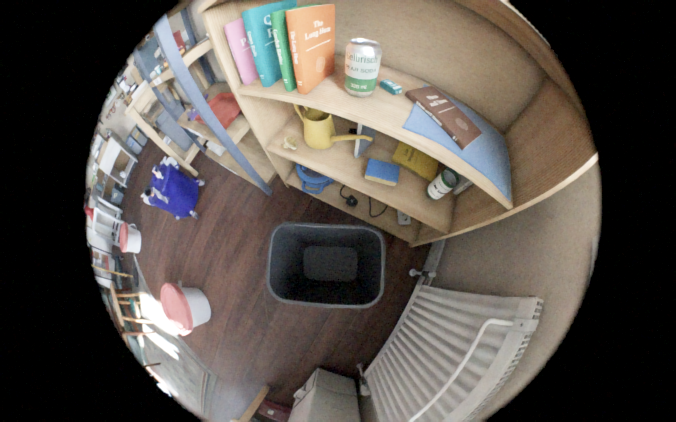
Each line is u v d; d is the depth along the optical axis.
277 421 0.327
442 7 0.121
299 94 0.307
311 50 0.226
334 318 0.747
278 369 0.596
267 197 0.957
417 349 0.361
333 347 0.683
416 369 0.291
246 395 0.434
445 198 0.557
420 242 0.736
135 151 1.040
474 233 0.546
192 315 0.491
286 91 0.312
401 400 0.205
